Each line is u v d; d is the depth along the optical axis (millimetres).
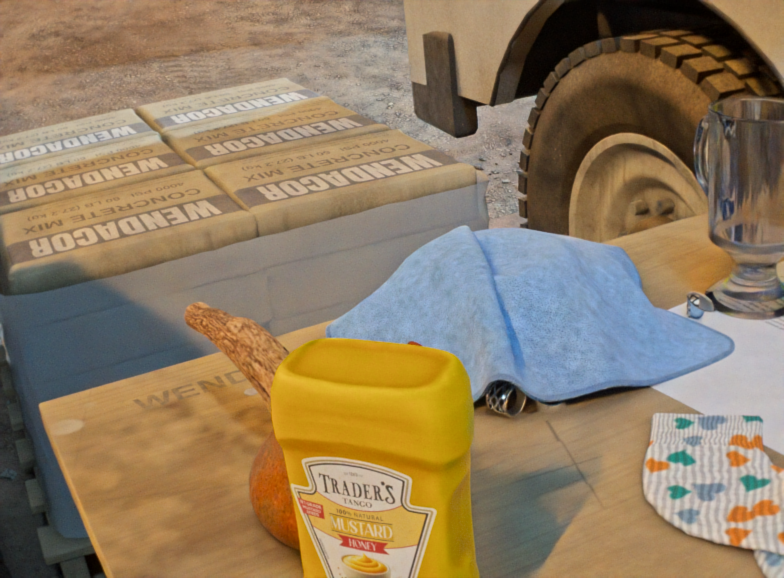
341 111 2246
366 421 357
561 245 683
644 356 652
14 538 1923
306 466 381
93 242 1614
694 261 802
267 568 504
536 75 2603
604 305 664
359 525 380
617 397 624
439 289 657
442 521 371
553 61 2613
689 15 2259
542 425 604
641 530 501
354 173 1810
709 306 715
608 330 646
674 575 466
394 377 364
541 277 644
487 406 630
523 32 1994
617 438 582
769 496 498
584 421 602
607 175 1927
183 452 613
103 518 554
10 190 1955
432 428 353
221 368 710
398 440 356
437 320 651
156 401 674
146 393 686
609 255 715
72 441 634
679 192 1746
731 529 483
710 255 810
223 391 679
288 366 378
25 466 1952
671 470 537
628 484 539
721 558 472
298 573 498
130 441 629
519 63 2090
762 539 467
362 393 357
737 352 658
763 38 1413
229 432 630
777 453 547
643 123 1726
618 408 612
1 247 1687
